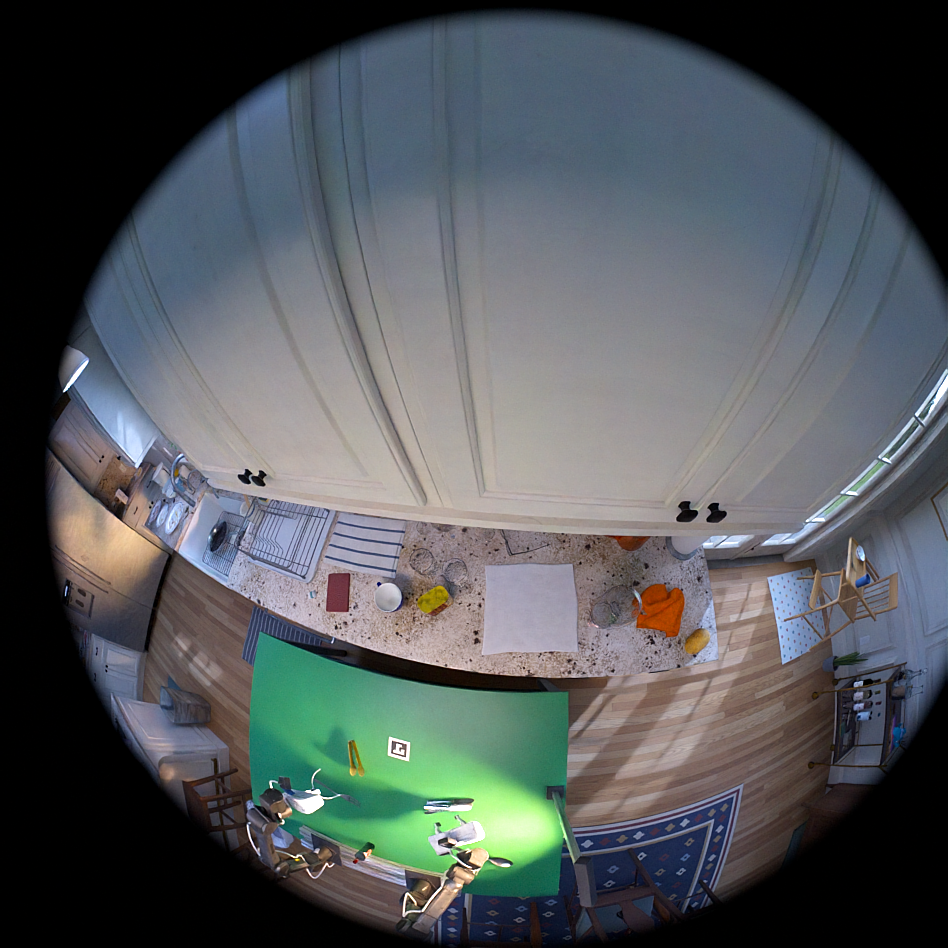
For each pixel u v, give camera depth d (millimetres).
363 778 509
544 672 713
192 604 1296
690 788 801
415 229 134
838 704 639
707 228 110
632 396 249
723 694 1197
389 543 948
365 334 226
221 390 244
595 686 1357
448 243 148
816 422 219
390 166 90
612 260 149
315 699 674
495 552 949
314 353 218
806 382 182
